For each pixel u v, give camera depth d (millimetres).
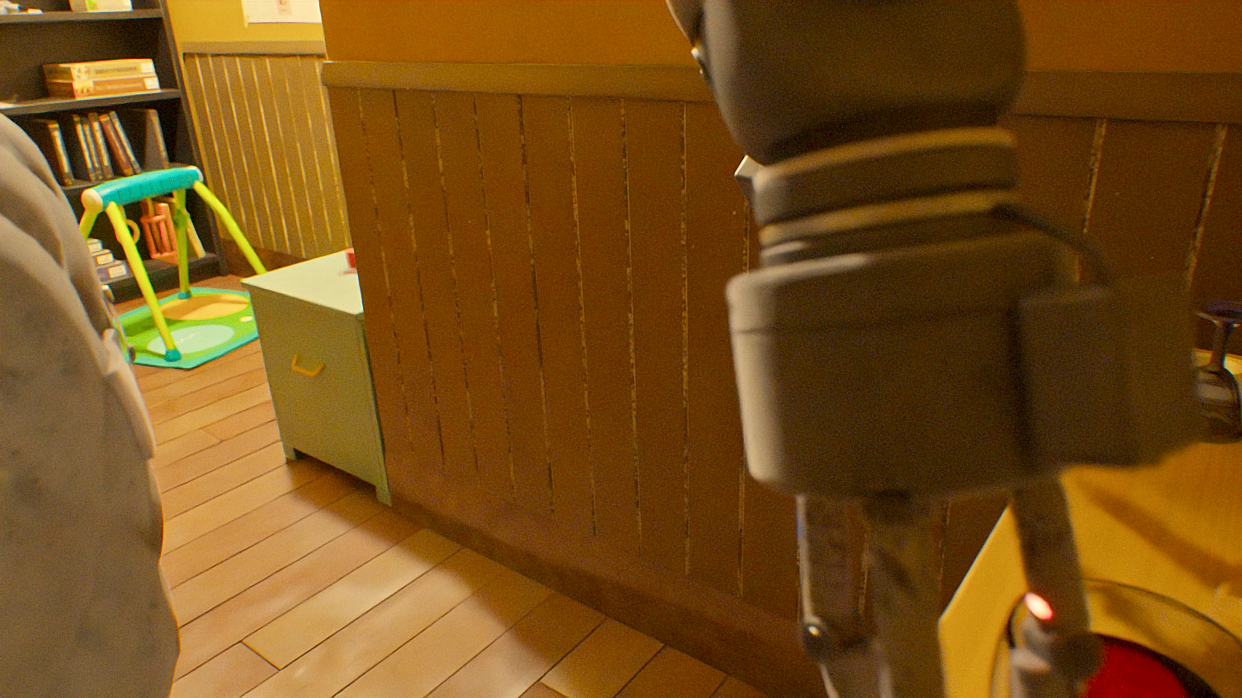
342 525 1818
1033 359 171
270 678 1406
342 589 1615
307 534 1791
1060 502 215
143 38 3330
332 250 3106
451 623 1515
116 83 3129
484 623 1512
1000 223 189
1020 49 200
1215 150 766
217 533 1807
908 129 187
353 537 1775
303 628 1517
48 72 3122
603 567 1477
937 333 176
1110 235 837
